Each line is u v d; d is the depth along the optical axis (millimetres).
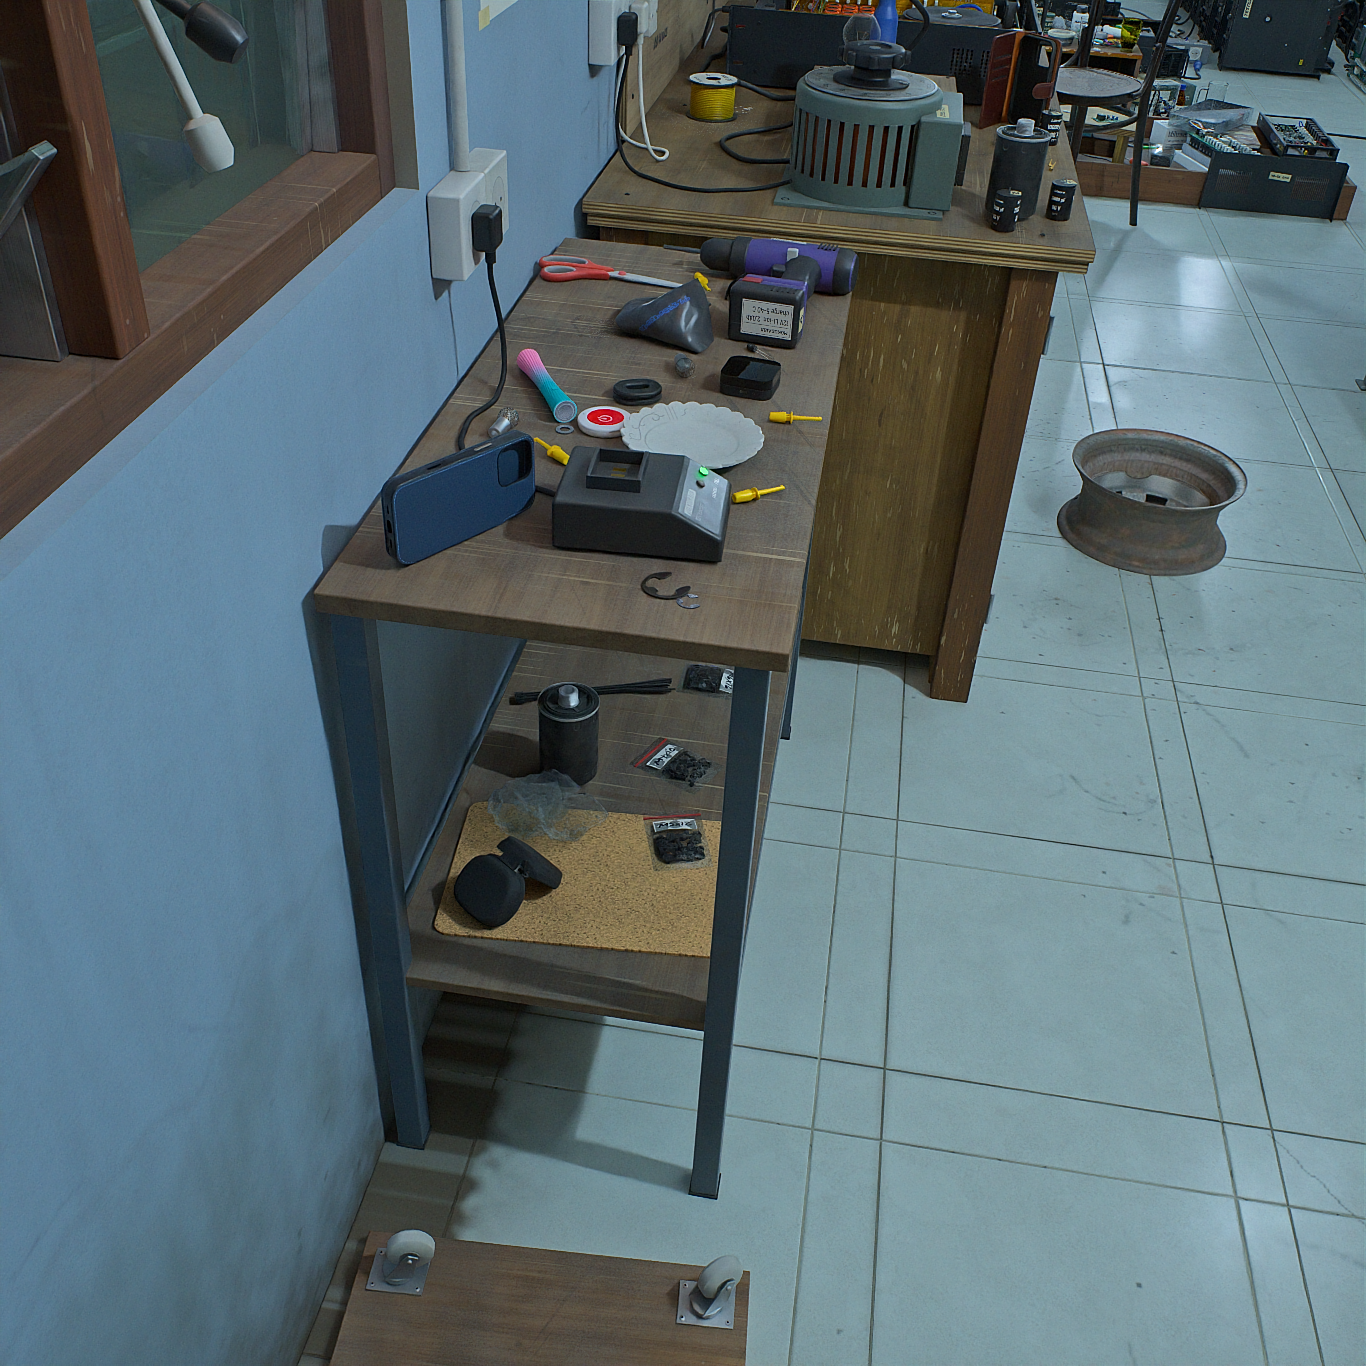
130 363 912
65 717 847
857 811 2225
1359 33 7133
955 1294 1565
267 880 1205
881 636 2476
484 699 1897
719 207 2031
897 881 2100
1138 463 3072
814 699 2464
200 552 997
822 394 1567
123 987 968
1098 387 3637
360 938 1488
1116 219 4815
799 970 1946
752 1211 1637
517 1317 1499
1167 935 2036
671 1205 1638
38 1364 918
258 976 1213
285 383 1105
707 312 1651
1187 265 4459
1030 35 2405
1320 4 6587
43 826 839
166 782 992
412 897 1600
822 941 1993
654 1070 1795
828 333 1714
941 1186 1677
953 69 2559
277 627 1154
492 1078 1774
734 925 1369
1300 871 2161
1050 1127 1753
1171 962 1992
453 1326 1487
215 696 1053
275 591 1140
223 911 1121
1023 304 2037
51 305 876
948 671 2441
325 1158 1468
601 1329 1492
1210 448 3009
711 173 2167
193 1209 1139
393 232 1304
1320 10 6601
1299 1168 1722
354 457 1280
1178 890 2116
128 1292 1039
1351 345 3965
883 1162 1700
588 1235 1602
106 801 910
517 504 1296
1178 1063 1845
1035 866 2141
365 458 1309
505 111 1623
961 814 2232
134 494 894
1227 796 2301
